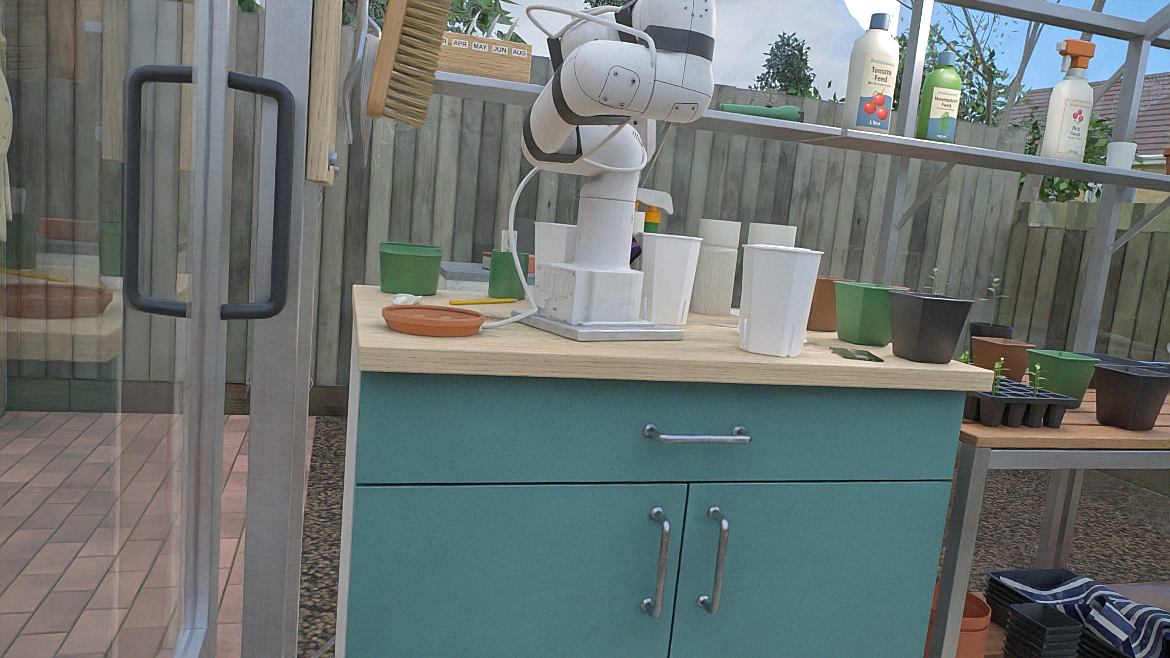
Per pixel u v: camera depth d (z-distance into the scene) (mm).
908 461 1165
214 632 693
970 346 1769
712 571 1100
